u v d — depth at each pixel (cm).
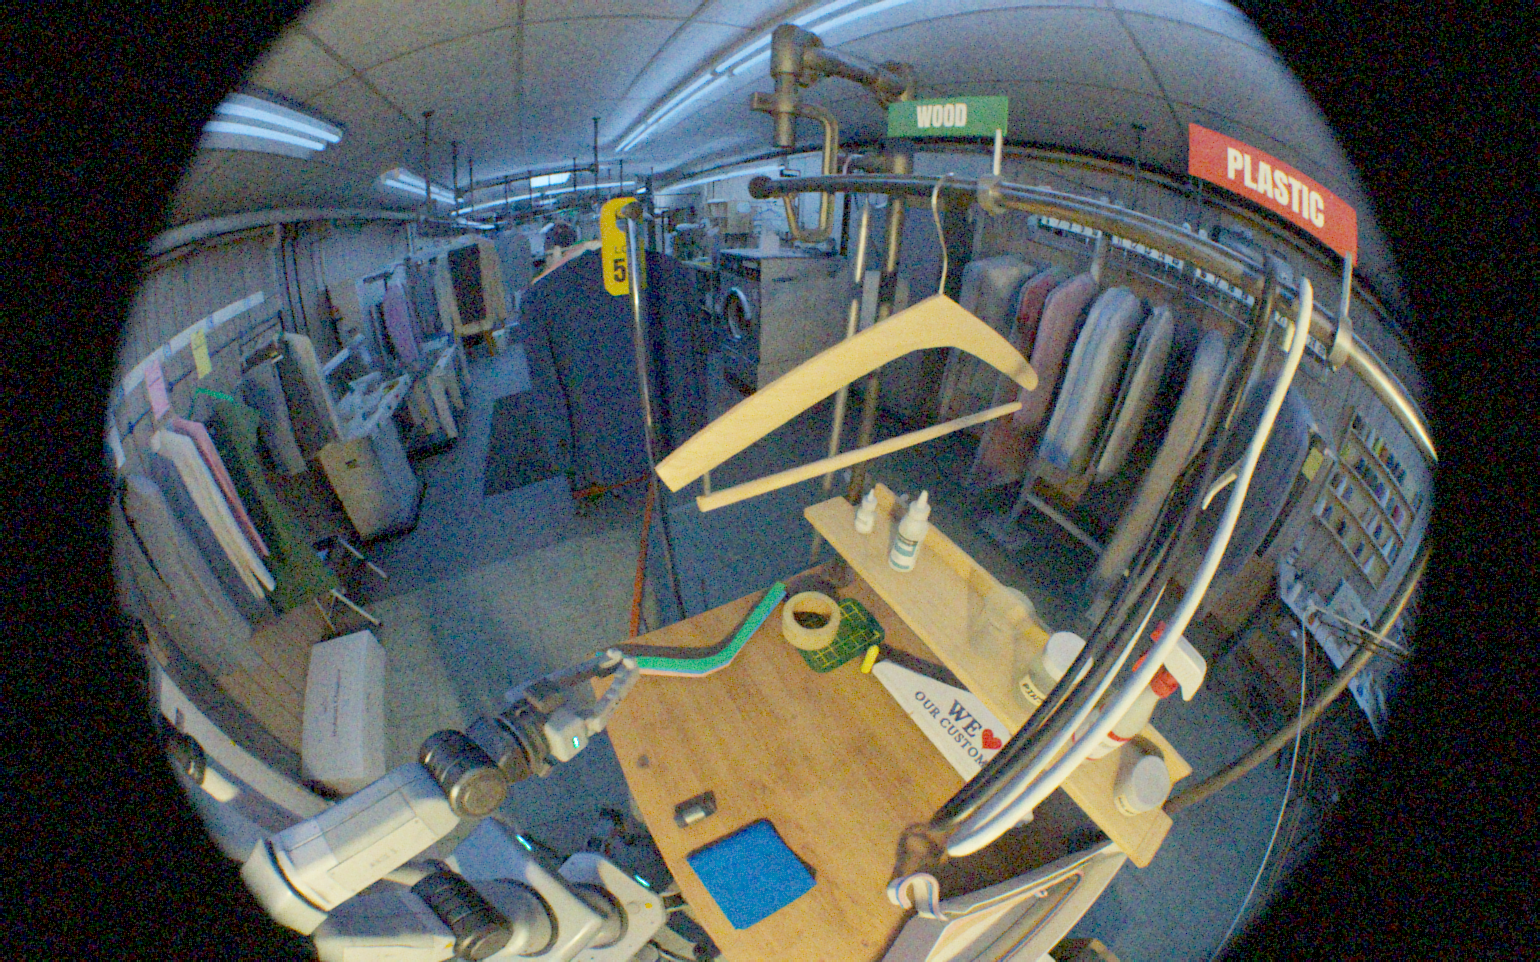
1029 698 41.4
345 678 105.0
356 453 170.8
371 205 210.9
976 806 10.0
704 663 70.2
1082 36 42.3
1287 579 86.3
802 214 418.9
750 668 73.0
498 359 485.0
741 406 25.2
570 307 101.1
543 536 221.1
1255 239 77.2
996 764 13.5
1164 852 60.2
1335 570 58.7
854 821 48.9
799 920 35.0
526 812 100.1
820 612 82.7
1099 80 63.2
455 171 167.7
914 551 61.0
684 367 128.5
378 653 131.6
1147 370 94.2
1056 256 205.1
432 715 121.6
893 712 65.2
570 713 36.4
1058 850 37.4
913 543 59.9
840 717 64.8
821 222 45.0
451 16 33.3
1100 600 185.1
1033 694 40.7
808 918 35.3
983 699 45.7
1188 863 46.8
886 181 27.4
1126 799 26.4
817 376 26.3
